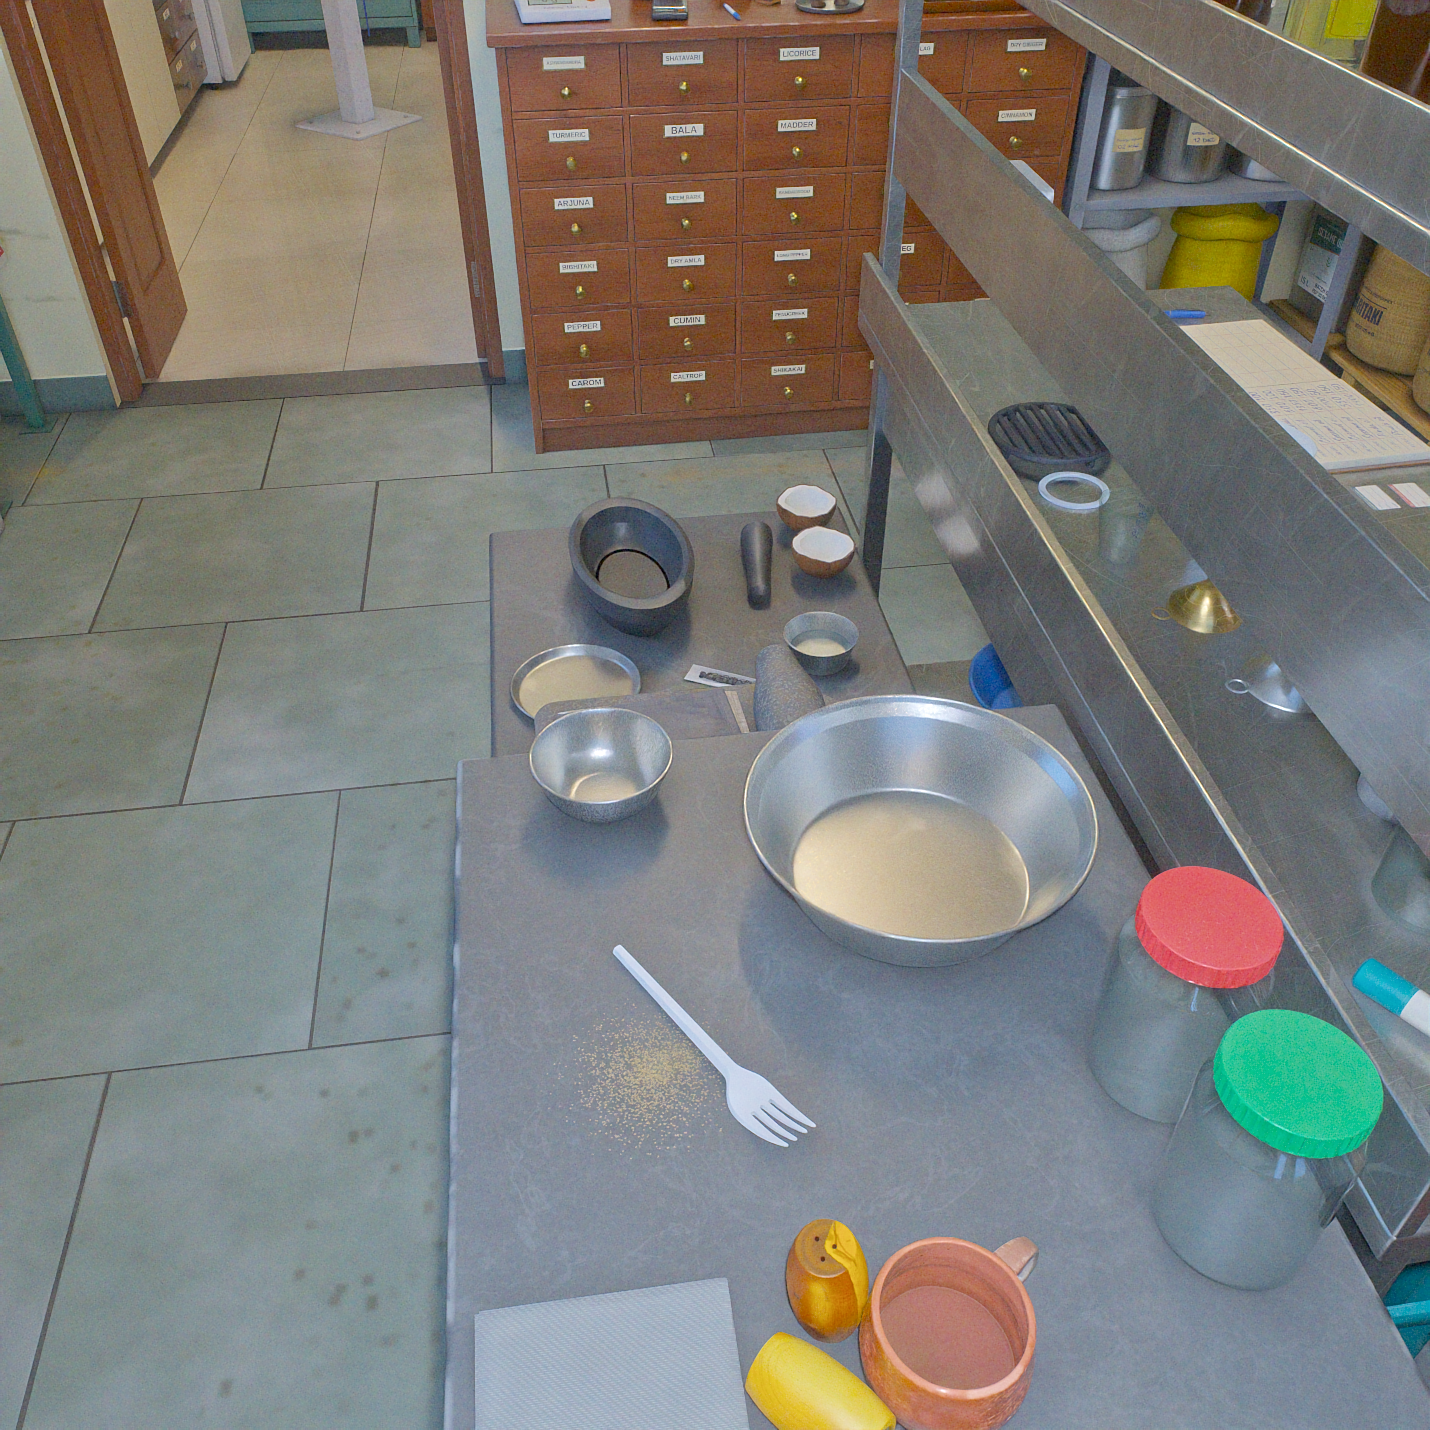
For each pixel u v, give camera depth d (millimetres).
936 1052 920
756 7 2828
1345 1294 784
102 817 2277
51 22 3044
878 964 981
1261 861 912
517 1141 866
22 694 2544
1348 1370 750
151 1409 1513
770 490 3145
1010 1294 727
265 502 3111
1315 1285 788
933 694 2199
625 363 3166
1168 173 3187
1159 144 3176
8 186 3110
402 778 2353
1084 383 1165
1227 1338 764
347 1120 1807
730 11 2772
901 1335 758
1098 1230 816
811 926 1010
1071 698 1206
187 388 3587
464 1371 751
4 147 3055
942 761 1110
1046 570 1239
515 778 1144
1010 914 1014
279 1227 1686
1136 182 3159
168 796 2318
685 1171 849
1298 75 773
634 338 3129
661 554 1906
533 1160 855
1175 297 1900
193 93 5597
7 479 3202
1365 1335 765
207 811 2288
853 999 956
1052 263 1213
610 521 1935
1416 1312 1114
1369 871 1013
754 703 1511
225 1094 1840
